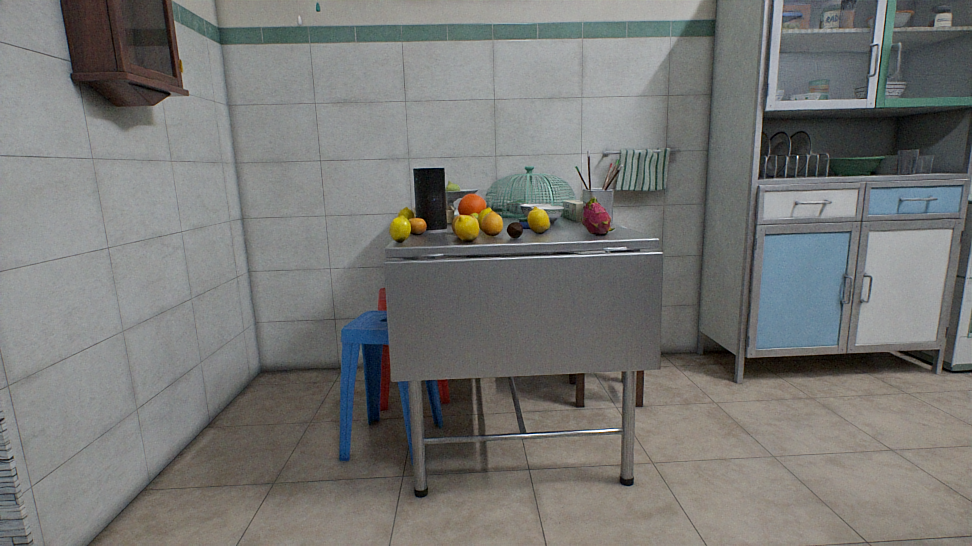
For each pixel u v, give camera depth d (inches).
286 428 77.70
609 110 94.10
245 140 92.00
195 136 79.08
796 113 83.92
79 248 54.42
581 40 91.47
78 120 54.96
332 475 65.26
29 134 48.64
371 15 89.07
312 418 80.66
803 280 85.24
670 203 98.06
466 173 95.07
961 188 83.46
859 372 92.21
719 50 90.75
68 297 52.67
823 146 96.88
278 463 68.32
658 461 66.31
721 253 92.72
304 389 91.64
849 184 82.19
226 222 88.34
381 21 89.34
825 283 85.54
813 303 86.14
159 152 69.49
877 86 79.45
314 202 94.74
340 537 54.09
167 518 57.89
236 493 62.10
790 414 77.64
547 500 59.16
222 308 85.74
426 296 52.53
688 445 69.88
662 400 83.44
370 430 76.39
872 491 59.13
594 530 54.07
